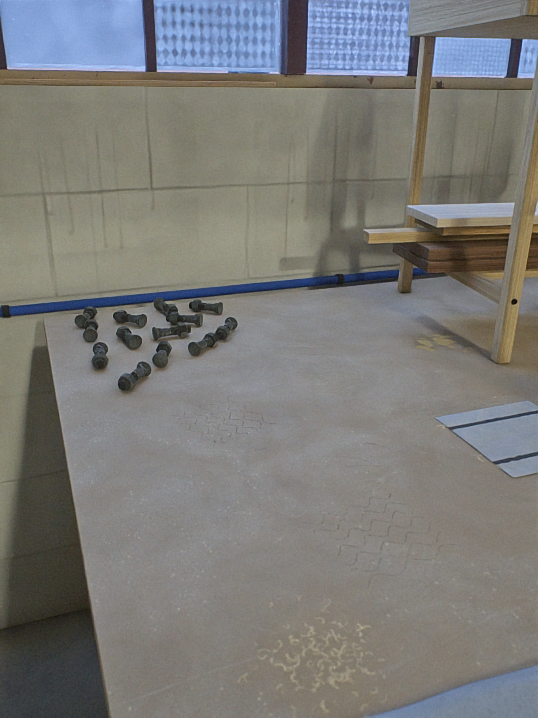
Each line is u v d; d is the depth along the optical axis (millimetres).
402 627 559
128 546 654
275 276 1616
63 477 1617
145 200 1436
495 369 1077
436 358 1119
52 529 1660
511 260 1032
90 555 641
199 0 1414
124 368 1069
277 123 1475
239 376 1043
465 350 1153
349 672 514
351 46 1567
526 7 896
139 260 1481
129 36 1392
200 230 1505
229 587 602
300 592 597
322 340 1195
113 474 776
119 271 1474
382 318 1312
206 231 1511
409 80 1623
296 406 946
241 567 627
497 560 640
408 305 1393
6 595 1685
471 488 755
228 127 1440
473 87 1692
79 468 787
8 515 1602
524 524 693
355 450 832
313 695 495
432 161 1651
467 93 1615
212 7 1428
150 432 871
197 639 545
